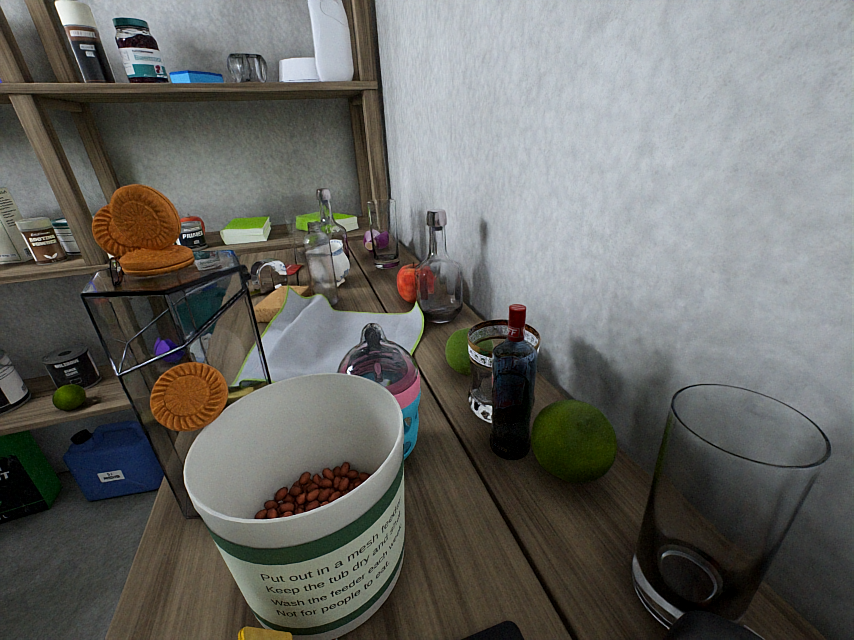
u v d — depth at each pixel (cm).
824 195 22.3
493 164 56.7
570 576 28.9
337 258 81.5
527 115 47.0
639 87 32.1
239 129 126.9
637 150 33.2
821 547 25.7
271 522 19.7
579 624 26.2
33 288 127.3
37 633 104.4
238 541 20.8
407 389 34.3
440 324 66.1
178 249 29.5
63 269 101.6
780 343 25.6
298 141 133.2
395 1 85.0
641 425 38.3
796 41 22.4
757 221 25.6
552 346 50.5
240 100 122.1
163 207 27.4
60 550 124.7
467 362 48.6
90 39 97.7
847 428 23.2
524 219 51.5
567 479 34.1
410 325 65.8
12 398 119.6
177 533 33.6
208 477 25.9
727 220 27.4
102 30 109.0
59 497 143.0
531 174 48.3
